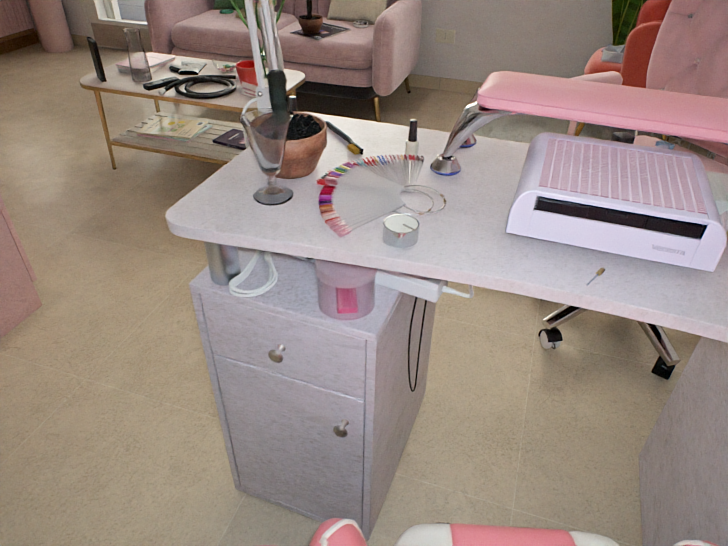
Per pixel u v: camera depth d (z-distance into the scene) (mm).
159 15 3037
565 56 3234
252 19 905
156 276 1948
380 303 880
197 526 1224
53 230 2176
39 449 1376
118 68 2446
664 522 1095
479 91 862
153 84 2261
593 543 702
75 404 1490
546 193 696
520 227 736
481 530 715
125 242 2116
